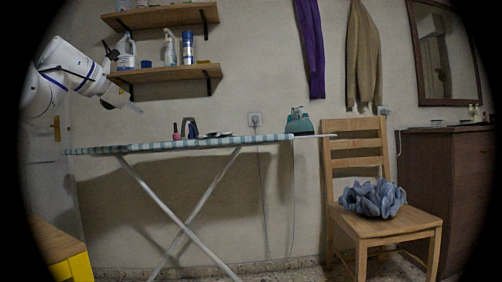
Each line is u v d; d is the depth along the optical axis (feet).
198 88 4.134
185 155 4.167
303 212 4.382
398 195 3.131
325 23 4.260
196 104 4.143
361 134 4.406
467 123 3.400
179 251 4.232
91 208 4.067
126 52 3.708
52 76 1.425
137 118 4.071
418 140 3.792
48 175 3.592
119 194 4.101
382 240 2.755
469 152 3.025
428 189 3.589
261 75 4.211
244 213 4.295
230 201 4.266
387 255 4.444
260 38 4.180
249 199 4.291
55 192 3.613
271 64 4.216
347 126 4.164
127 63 3.634
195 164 4.188
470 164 3.036
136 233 4.155
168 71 3.527
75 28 3.884
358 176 4.437
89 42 3.928
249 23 4.152
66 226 3.606
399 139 4.332
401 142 4.276
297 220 4.380
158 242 4.194
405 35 4.400
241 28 4.145
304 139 4.323
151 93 4.072
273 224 4.347
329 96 4.325
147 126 4.092
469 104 4.121
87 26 3.907
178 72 3.632
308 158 4.344
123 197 4.109
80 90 1.704
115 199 4.098
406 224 2.771
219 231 4.274
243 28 4.148
